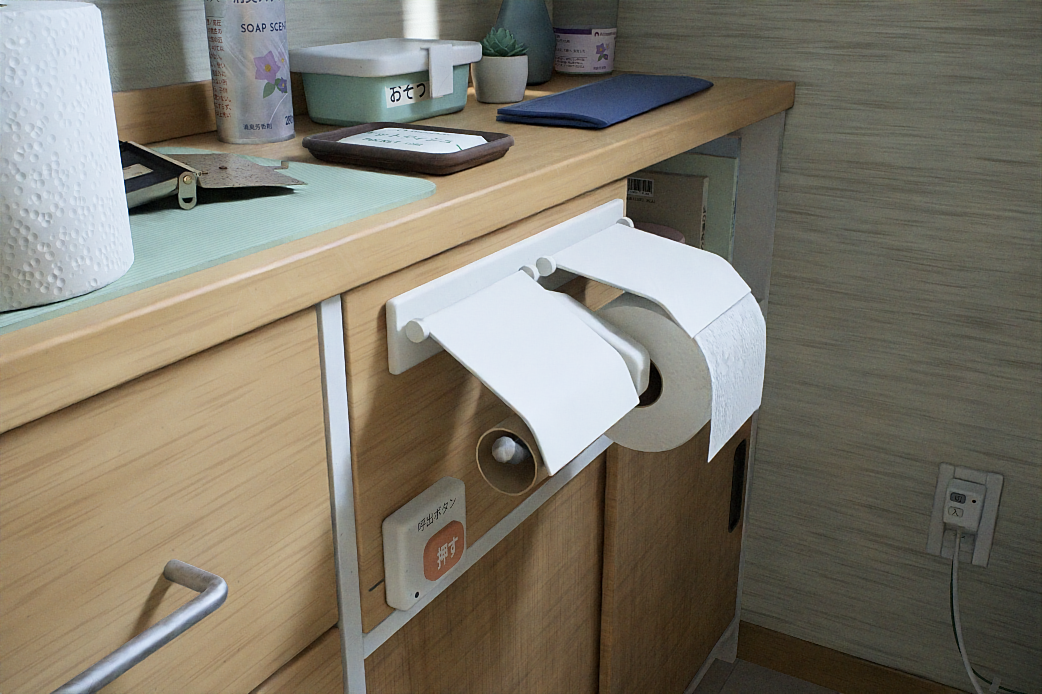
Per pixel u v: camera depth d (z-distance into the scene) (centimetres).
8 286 41.4
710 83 109.8
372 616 63.7
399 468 63.3
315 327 54.4
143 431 45.7
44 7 41.4
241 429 51.0
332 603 60.2
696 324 69.6
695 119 93.0
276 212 57.7
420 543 63.5
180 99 81.1
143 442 45.8
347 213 57.5
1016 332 113.8
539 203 71.1
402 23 104.8
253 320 49.2
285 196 61.4
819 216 120.8
